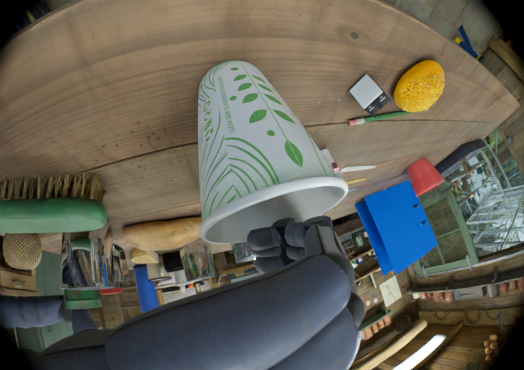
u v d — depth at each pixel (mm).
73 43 65
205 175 89
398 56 141
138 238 298
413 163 507
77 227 161
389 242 617
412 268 2526
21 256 158
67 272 181
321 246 63
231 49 114
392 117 244
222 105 98
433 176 454
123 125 138
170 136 170
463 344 1111
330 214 803
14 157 98
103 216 170
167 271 576
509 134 922
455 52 133
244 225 134
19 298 227
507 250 1034
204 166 92
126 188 217
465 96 226
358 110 212
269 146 79
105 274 219
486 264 1287
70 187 162
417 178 493
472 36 749
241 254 233
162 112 143
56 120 101
